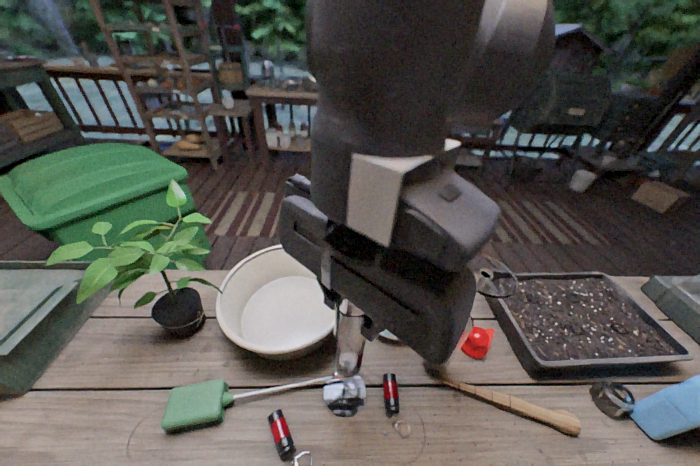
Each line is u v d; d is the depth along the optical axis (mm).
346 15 109
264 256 547
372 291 210
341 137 138
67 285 444
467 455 367
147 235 421
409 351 479
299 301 544
